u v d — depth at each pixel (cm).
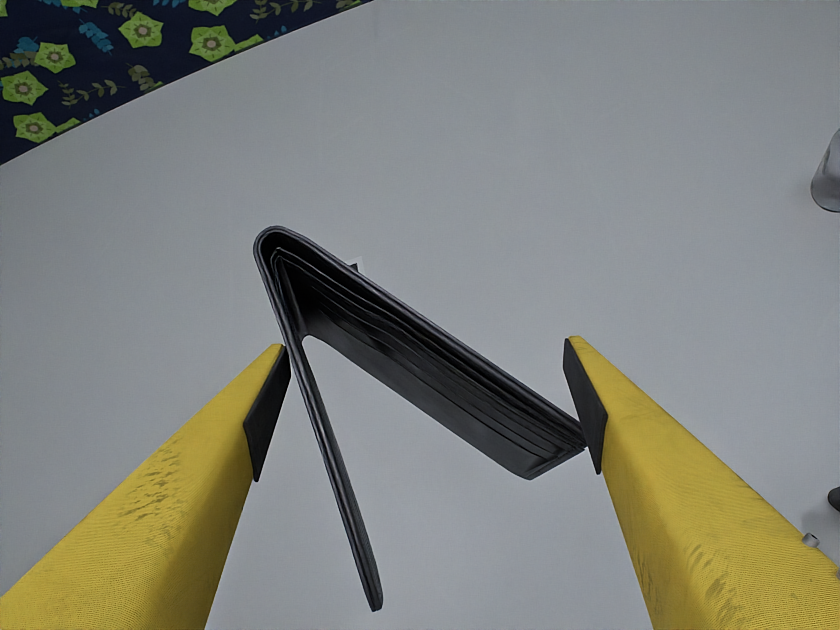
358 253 55.5
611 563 41.7
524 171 54.6
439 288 52.4
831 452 40.6
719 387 44.2
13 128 69.4
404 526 45.9
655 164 51.9
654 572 10.8
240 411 14.7
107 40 63.0
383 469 47.9
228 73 68.6
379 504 47.0
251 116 65.0
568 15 60.3
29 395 58.8
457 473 46.5
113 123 70.5
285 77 66.0
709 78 53.8
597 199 52.0
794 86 51.6
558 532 43.3
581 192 52.6
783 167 49.1
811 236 46.5
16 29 58.3
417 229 55.0
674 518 10.5
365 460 48.5
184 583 10.4
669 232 49.4
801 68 52.1
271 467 50.0
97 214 65.4
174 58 67.7
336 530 47.0
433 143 58.0
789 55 52.9
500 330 49.8
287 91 65.1
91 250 63.7
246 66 68.3
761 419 42.6
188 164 64.7
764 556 9.3
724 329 45.6
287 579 46.4
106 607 8.8
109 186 66.6
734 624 8.2
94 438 55.1
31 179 70.8
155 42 65.1
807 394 42.4
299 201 59.2
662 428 13.2
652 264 48.8
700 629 8.7
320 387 51.6
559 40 59.3
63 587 9.1
